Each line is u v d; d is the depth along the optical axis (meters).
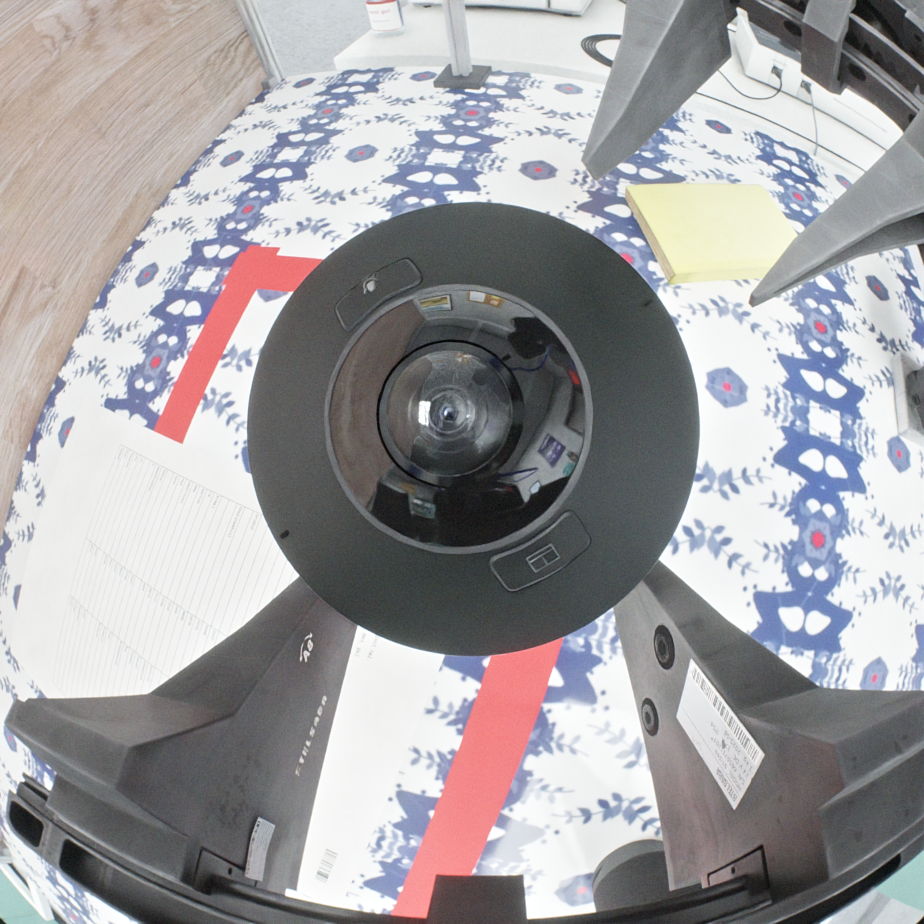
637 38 0.073
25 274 0.316
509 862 0.239
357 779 0.267
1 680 0.300
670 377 0.061
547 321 0.058
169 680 0.061
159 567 0.325
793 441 0.307
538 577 0.060
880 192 0.054
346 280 0.066
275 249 0.410
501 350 0.055
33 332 0.354
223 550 0.324
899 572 0.262
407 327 0.058
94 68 0.259
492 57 0.573
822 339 0.330
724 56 0.091
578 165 0.410
